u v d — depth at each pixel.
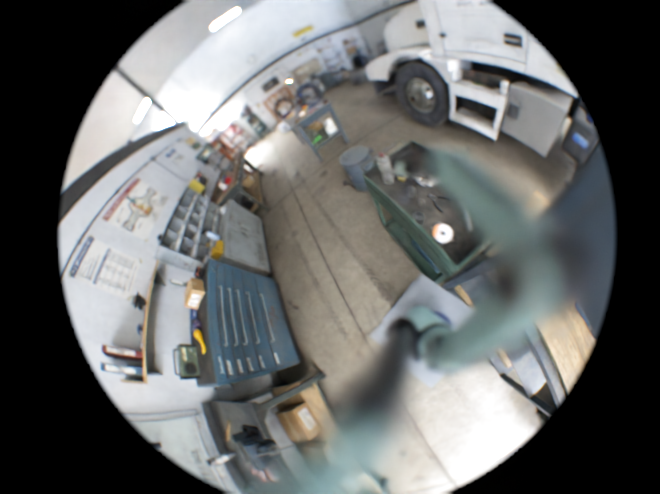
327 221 1.993
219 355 0.692
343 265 1.635
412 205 0.710
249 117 4.968
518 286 0.050
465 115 1.153
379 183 0.858
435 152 0.192
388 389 0.071
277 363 1.031
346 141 2.565
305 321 1.543
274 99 5.341
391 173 0.420
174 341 0.725
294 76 4.829
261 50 3.330
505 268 0.064
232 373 0.669
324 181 2.380
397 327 0.325
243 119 5.379
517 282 0.052
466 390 0.625
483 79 0.697
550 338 0.157
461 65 0.810
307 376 1.243
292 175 2.953
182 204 1.476
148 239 0.939
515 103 0.540
